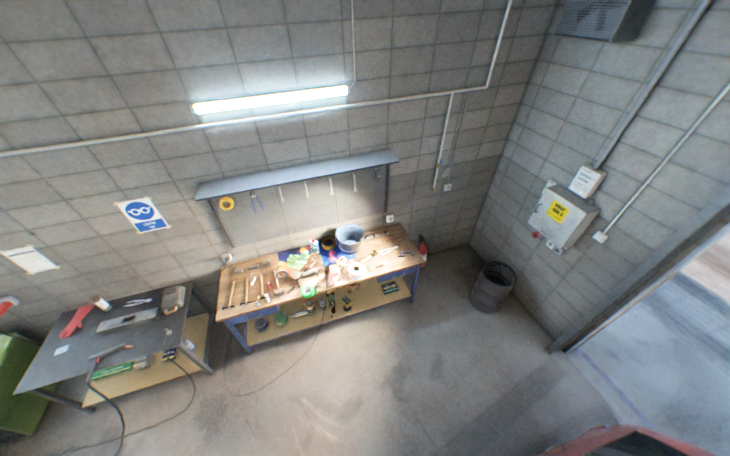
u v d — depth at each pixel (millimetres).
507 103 2695
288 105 2072
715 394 2579
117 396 2599
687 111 1640
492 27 2164
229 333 3221
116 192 2099
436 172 2957
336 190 2719
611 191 2132
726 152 1530
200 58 1725
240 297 2594
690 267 3717
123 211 2210
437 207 3407
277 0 1658
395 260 2881
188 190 2266
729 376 2691
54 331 2476
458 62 2265
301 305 3278
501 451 2318
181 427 2529
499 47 2290
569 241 2449
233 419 2562
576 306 2652
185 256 2698
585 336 2631
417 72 2214
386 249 2992
